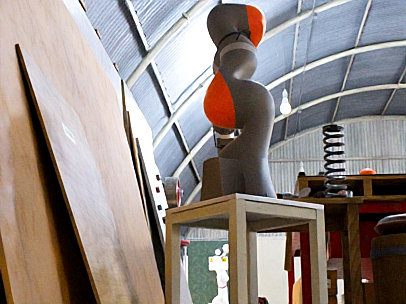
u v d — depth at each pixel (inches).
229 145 103.08
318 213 101.02
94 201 83.96
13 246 55.27
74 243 76.11
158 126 441.92
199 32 388.65
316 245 100.02
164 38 343.51
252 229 110.52
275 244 300.93
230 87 104.06
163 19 340.85
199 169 607.37
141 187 159.04
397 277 121.07
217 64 120.14
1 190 55.94
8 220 55.72
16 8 77.81
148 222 158.82
